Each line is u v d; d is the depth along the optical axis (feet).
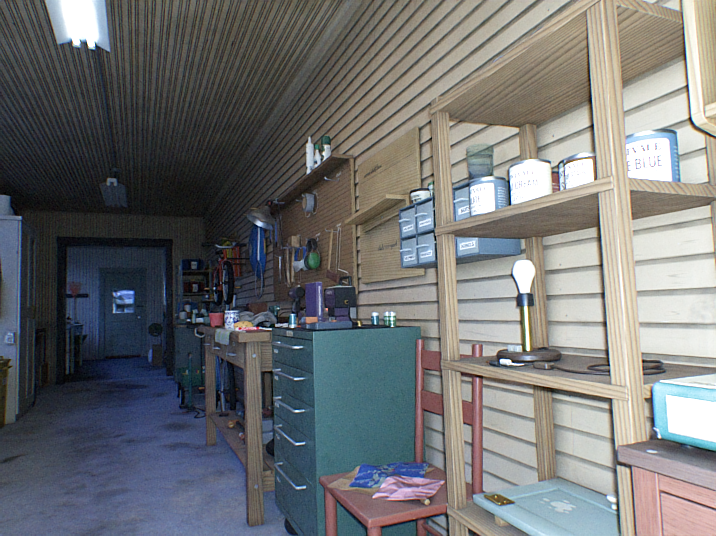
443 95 6.338
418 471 5.559
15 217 16.734
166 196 23.506
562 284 4.541
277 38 10.182
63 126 14.505
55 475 10.769
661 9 3.023
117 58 10.780
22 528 8.096
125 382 25.455
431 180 6.585
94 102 12.947
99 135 15.315
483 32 5.580
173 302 27.898
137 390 22.598
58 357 25.556
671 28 3.154
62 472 10.963
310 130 11.195
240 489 9.559
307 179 10.187
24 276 17.465
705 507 1.984
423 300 6.733
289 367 6.982
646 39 3.278
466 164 5.883
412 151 6.886
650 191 2.866
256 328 8.592
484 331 5.566
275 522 8.016
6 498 9.478
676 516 2.086
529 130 4.758
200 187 22.108
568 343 4.467
